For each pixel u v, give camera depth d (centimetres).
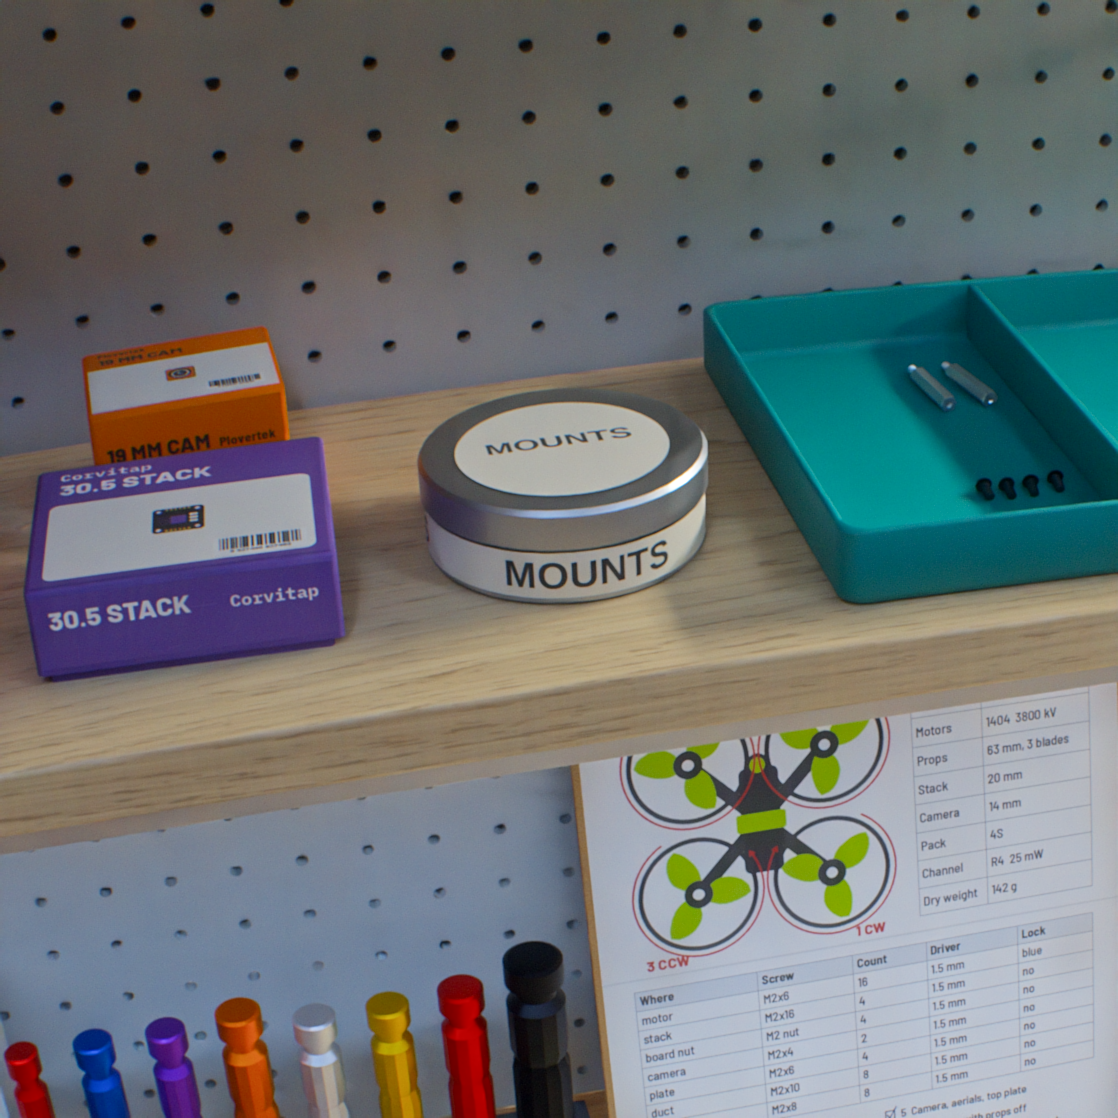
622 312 77.0
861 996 90.8
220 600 60.8
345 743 60.1
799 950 89.4
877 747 87.3
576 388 69.1
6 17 65.3
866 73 74.3
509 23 70.2
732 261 77.0
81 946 85.3
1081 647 64.7
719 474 70.9
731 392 73.3
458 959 90.4
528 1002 84.4
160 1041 81.0
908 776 88.1
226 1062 82.5
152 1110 90.5
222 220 71.3
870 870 89.0
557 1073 86.2
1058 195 78.7
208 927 86.4
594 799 85.2
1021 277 78.2
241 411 67.5
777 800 87.0
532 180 73.5
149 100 68.3
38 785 58.2
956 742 88.1
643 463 64.9
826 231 77.5
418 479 70.9
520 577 63.9
